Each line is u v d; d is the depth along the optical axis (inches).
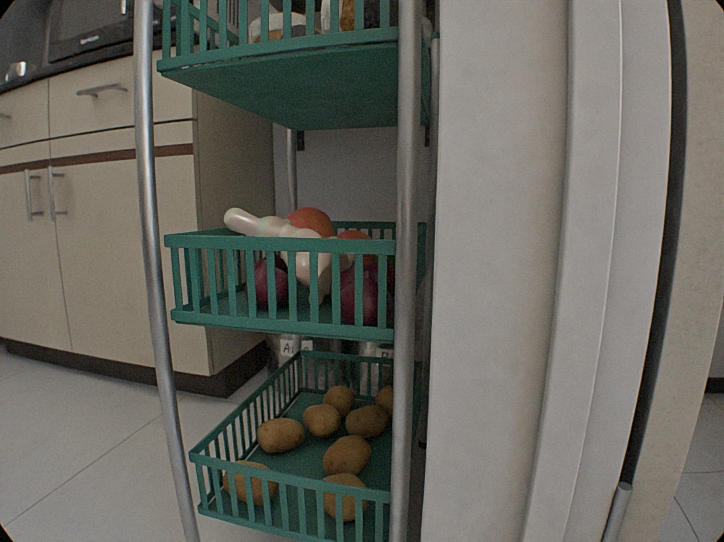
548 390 9.81
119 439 29.99
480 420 10.85
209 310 18.14
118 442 29.57
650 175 8.73
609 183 8.59
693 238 8.70
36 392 36.50
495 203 9.74
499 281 10.06
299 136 43.81
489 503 11.25
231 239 15.05
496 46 9.06
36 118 34.93
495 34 9.01
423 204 42.07
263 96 18.52
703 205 8.49
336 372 30.71
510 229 9.77
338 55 13.30
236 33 36.40
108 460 27.18
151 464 27.22
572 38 8.27
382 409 26.07
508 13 8.85
